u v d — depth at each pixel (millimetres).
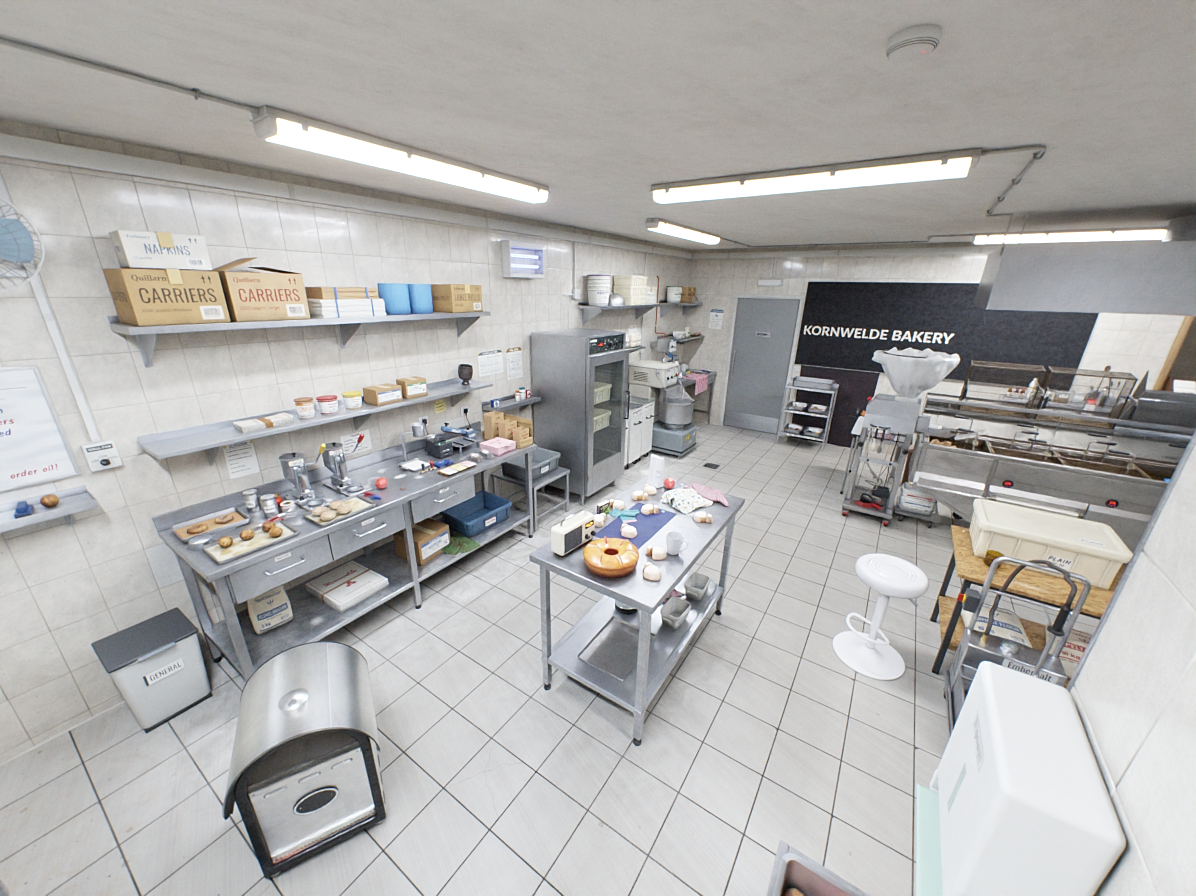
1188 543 562
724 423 7686
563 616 3182
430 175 2197
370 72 1329
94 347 2118
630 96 1462
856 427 5140
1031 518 2672
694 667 2775
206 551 2228
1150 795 522
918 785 893
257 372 2677
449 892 1728
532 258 4327
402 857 1830
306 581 3116
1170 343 4729
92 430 2156
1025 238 4403
